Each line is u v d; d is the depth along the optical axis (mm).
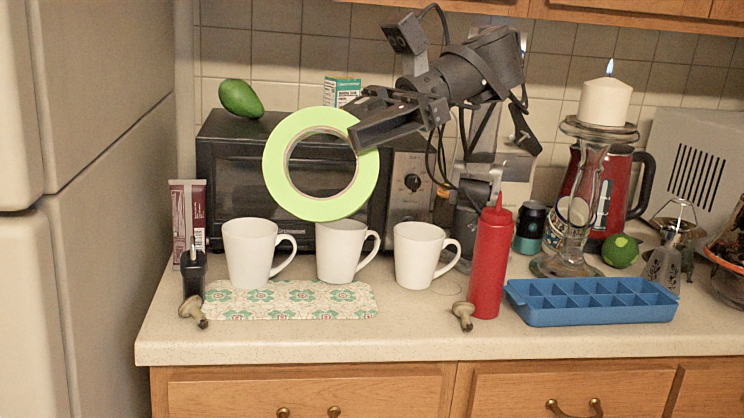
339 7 1257
